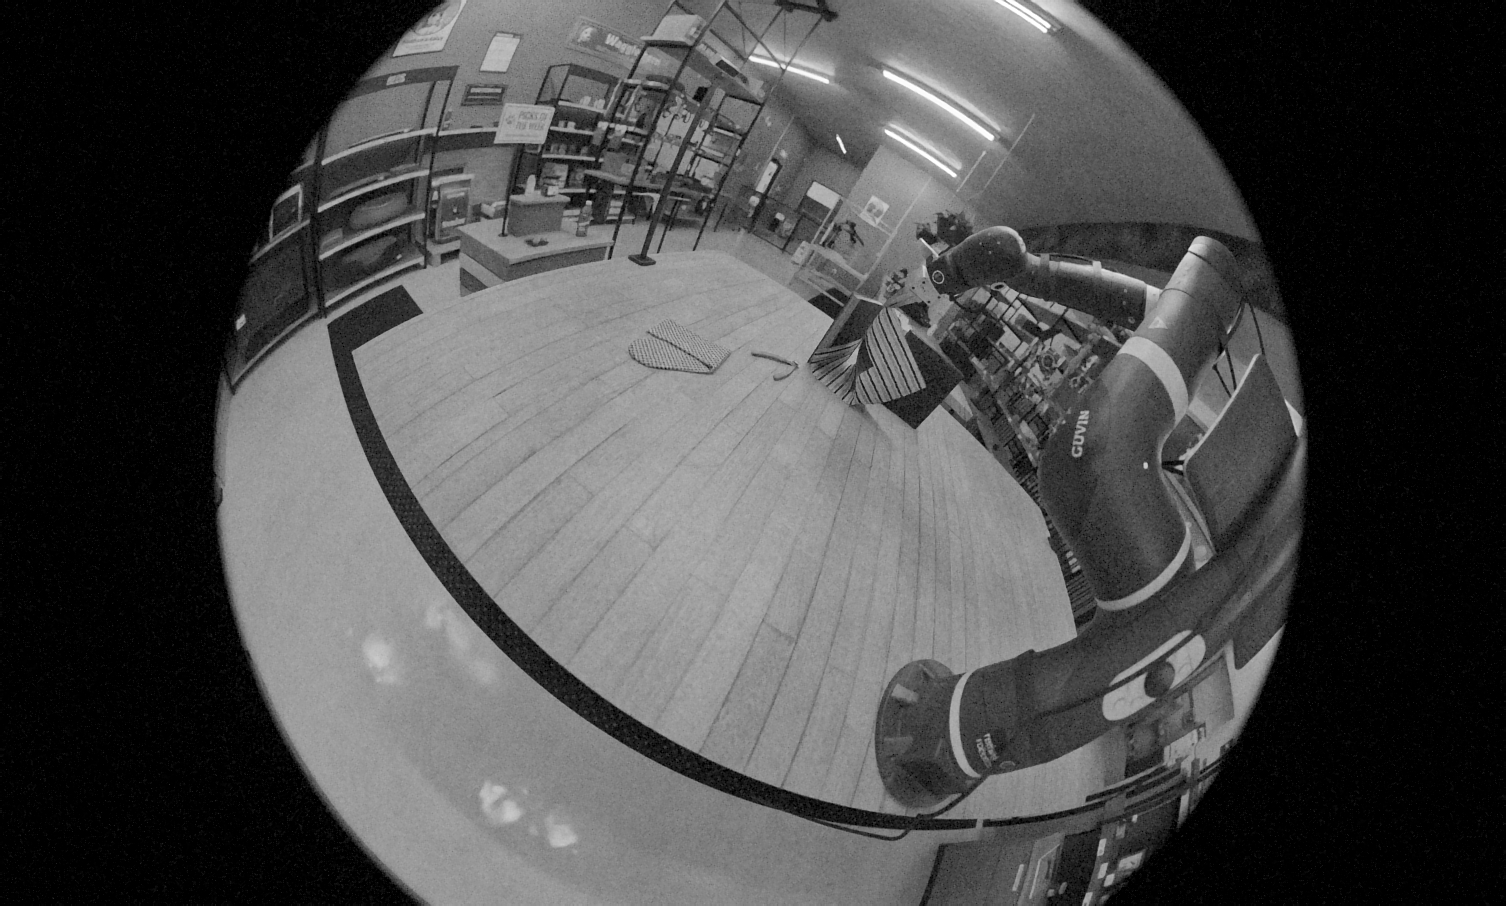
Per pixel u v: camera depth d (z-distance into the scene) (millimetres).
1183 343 108
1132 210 899
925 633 410
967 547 617
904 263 5795
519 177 2008
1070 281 343
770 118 4603
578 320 489
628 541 311
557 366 404
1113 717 101
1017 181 2313
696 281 824
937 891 432
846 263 4553
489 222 1121
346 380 707
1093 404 200
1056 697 160
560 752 613
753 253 5310
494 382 333
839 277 6509
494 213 1712
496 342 371
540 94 1322
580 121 2027
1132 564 149
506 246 1034
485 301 406
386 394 226
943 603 469
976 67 915
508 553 239
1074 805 224
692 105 1494
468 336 348
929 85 1616
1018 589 630
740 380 592
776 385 641
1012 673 220
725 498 406
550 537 271
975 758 192
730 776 782
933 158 3483
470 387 309
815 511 466
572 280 562
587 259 1460
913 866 609
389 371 240
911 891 495
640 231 3647
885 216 5363
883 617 397
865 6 767
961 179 3606
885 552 481
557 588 246
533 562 248
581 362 432
